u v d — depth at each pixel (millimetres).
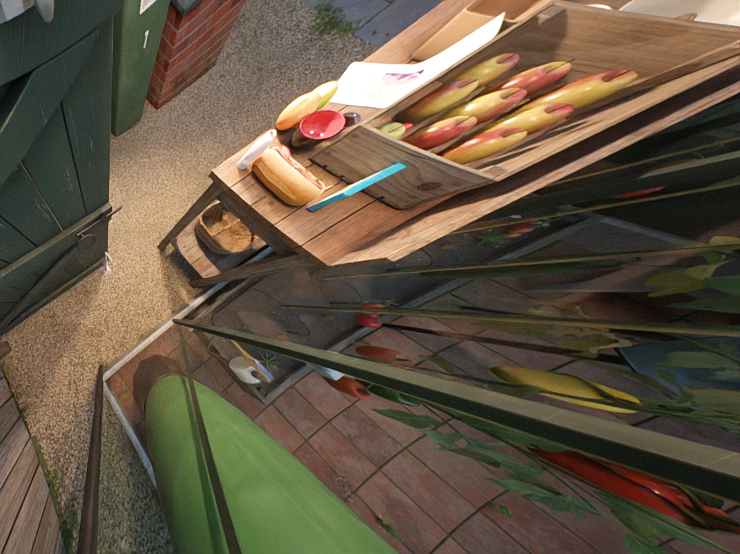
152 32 1349
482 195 608
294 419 1286
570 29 671
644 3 725
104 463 1221
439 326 1427
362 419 1298
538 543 1229
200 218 1207
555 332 778
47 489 1157
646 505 607
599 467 625
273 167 650
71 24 219
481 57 709
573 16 666
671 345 1000
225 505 379
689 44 641
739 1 717
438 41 755
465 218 559
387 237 617
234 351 1249
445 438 646
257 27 2109
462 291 1479
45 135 305
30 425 1272
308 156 724
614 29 656
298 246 656
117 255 1560
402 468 1258
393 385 389
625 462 295
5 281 594
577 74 686
